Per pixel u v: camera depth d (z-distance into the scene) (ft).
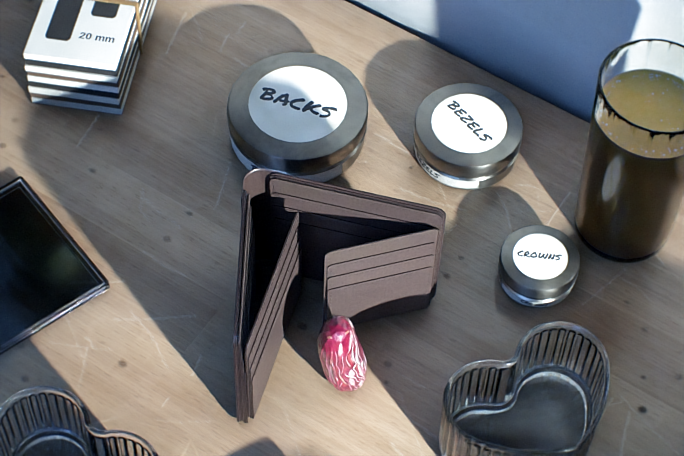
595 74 3.370
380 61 3.518
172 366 3.066
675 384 3.069
